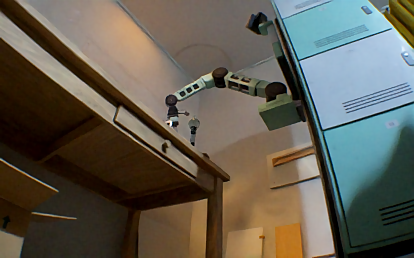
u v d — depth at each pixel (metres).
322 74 0.706
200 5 2.303
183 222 2.068
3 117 0.974
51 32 0.642
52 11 1.520
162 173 1.125
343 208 0.475
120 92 0.840
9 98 0.870
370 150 0.508
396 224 0.394
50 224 1.119
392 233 0.390
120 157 1.028
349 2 0.821
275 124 1.244
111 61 1.941
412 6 1.611
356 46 0.692
